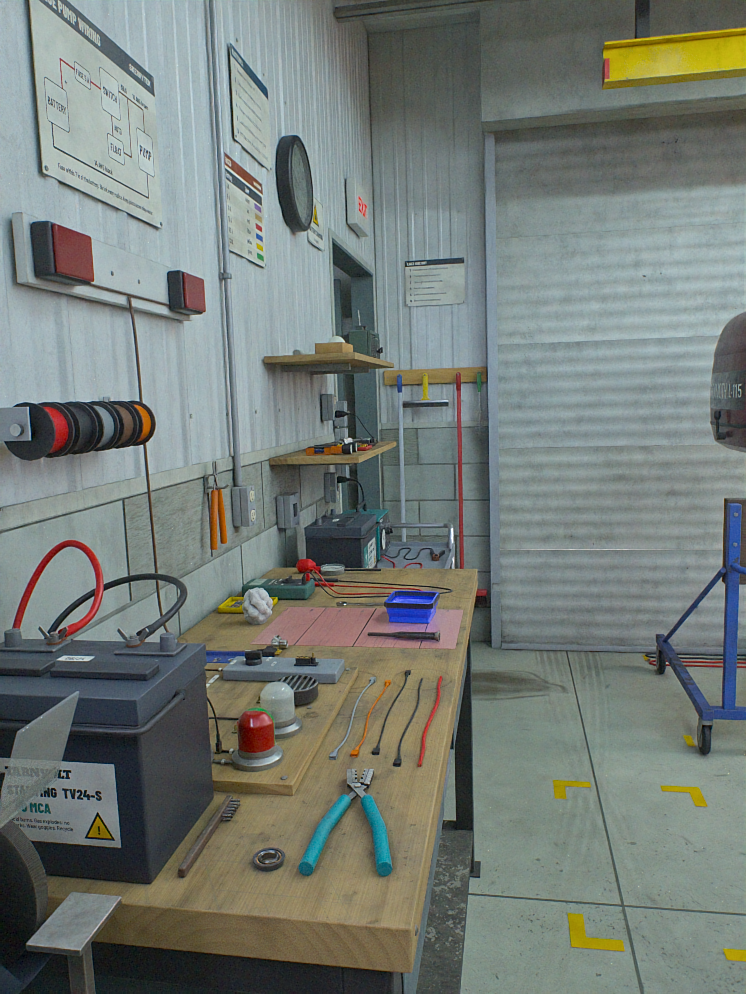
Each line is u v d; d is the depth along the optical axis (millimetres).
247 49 2147
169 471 1614
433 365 4193
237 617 1751
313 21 2862
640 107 3566
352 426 4309
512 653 4131
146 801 769
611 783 2721
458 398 4119
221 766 999
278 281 2411
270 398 2327
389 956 710
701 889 2123
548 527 4123
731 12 3447
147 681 798
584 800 2614
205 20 1846
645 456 3983
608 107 3589
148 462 1537
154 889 772
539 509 4113
